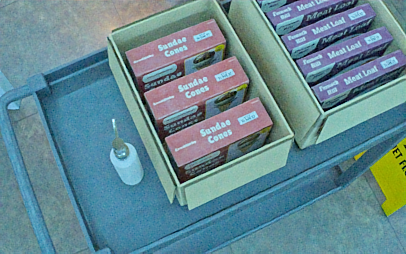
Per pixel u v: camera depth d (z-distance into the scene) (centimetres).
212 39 89.9
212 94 85.9
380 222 174.0
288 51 86.1
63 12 204.4
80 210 90.5
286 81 86.4
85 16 203.6
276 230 172.8
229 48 94.3
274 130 89.1
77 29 201.3
